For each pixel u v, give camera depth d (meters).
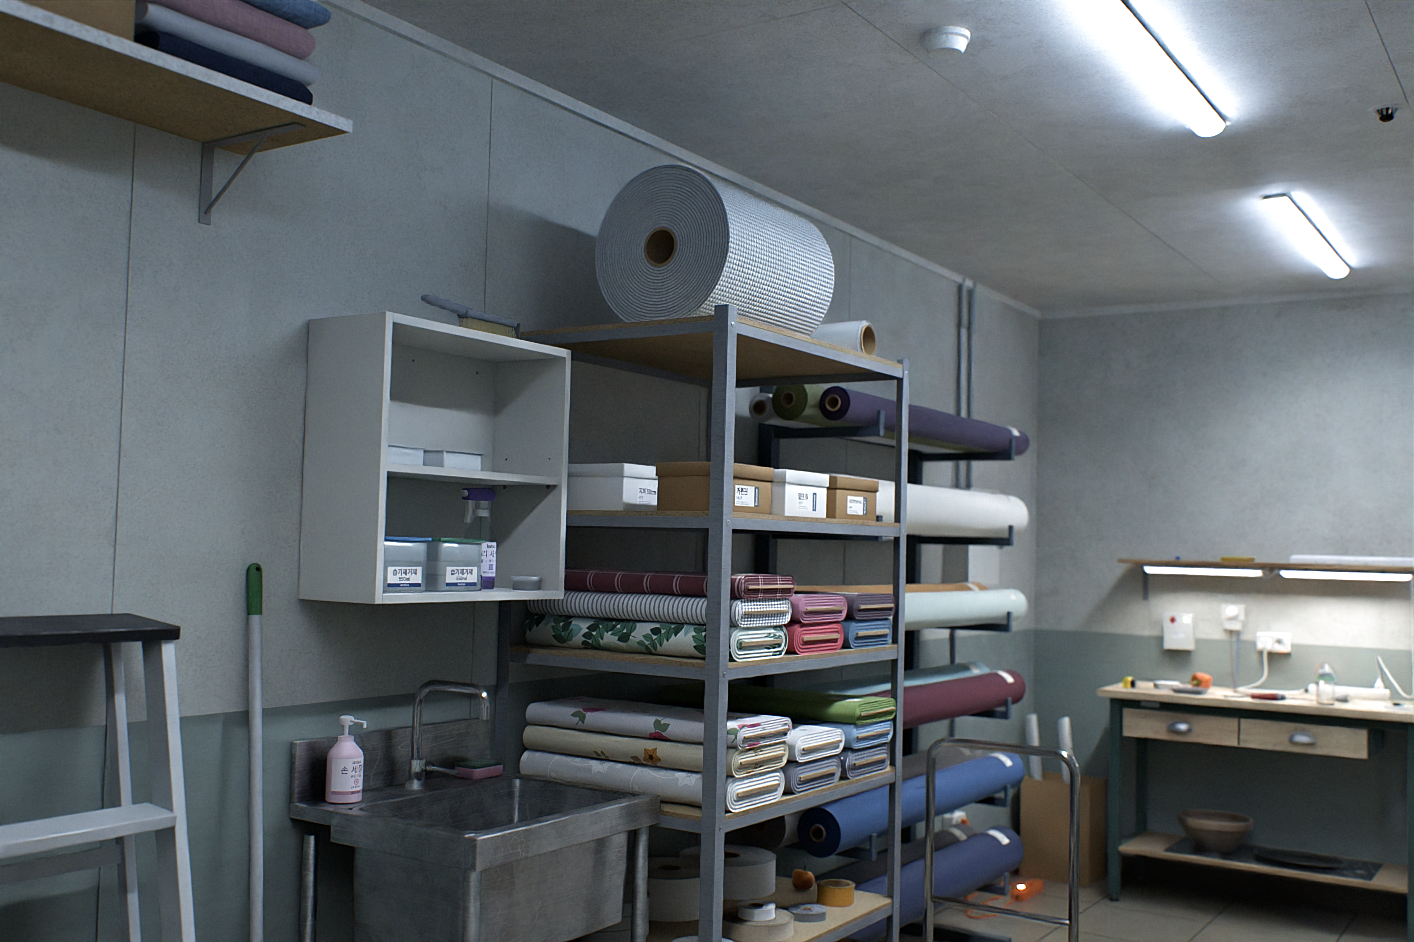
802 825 3.810
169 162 2.458
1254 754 5.624
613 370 3.559
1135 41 2.822
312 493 2.682
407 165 2.949
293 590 2.685
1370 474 5.442
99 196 2.343
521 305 3.257
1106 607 5.997
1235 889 5.631
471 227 3.115
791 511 3.190
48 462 2.263
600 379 3.512
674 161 3.800
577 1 2.790
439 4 2.824
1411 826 4.879
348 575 2.612
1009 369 5.939
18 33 1.984
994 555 5.487
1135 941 4.892
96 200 2.339
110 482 2.357
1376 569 5.194
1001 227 4.628
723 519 2.847
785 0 2.758
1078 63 3.068
